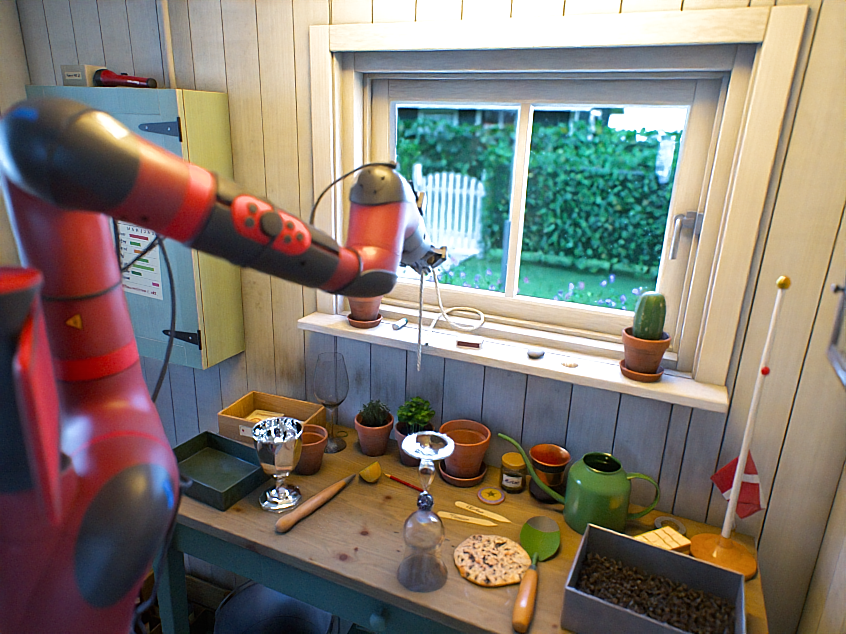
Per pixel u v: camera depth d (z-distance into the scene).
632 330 1.130
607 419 1.203
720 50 0.981
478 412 1.323
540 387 1.244
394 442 1.410
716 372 1.081
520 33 1.060
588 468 1.102
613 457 1.139
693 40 0.957
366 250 0.829
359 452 1.364
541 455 1.239
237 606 1.505
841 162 0.931
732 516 1.034
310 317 1.379
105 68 1.430
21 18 1.564
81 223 0.737
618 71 1.078
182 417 1.743
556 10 1.036
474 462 1.235
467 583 0.990
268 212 0.693
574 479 1.112
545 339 1.243
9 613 0.633
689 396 1.042
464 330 1.273
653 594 0.966
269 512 1.149
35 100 0.567
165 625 1.316
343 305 1.425
